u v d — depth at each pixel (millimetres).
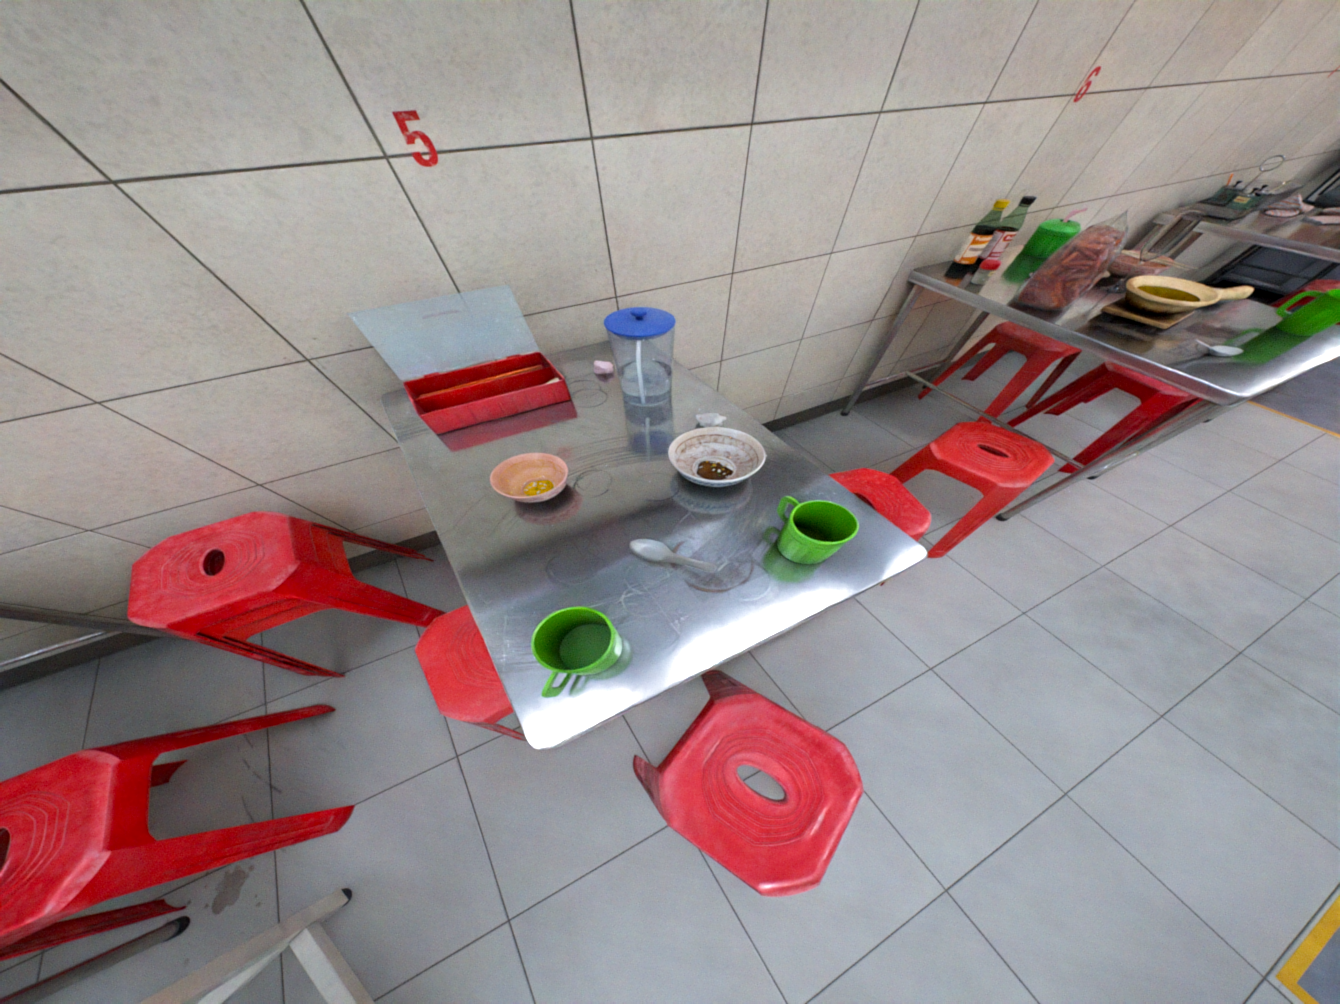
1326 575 1335
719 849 590
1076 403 1765
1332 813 939
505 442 746
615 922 830
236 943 813
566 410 806
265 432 822
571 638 508
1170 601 1278
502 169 631
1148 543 1417
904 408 1902
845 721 1064
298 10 443
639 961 796
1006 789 970
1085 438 1765
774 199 867
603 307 911
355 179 572
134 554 932
